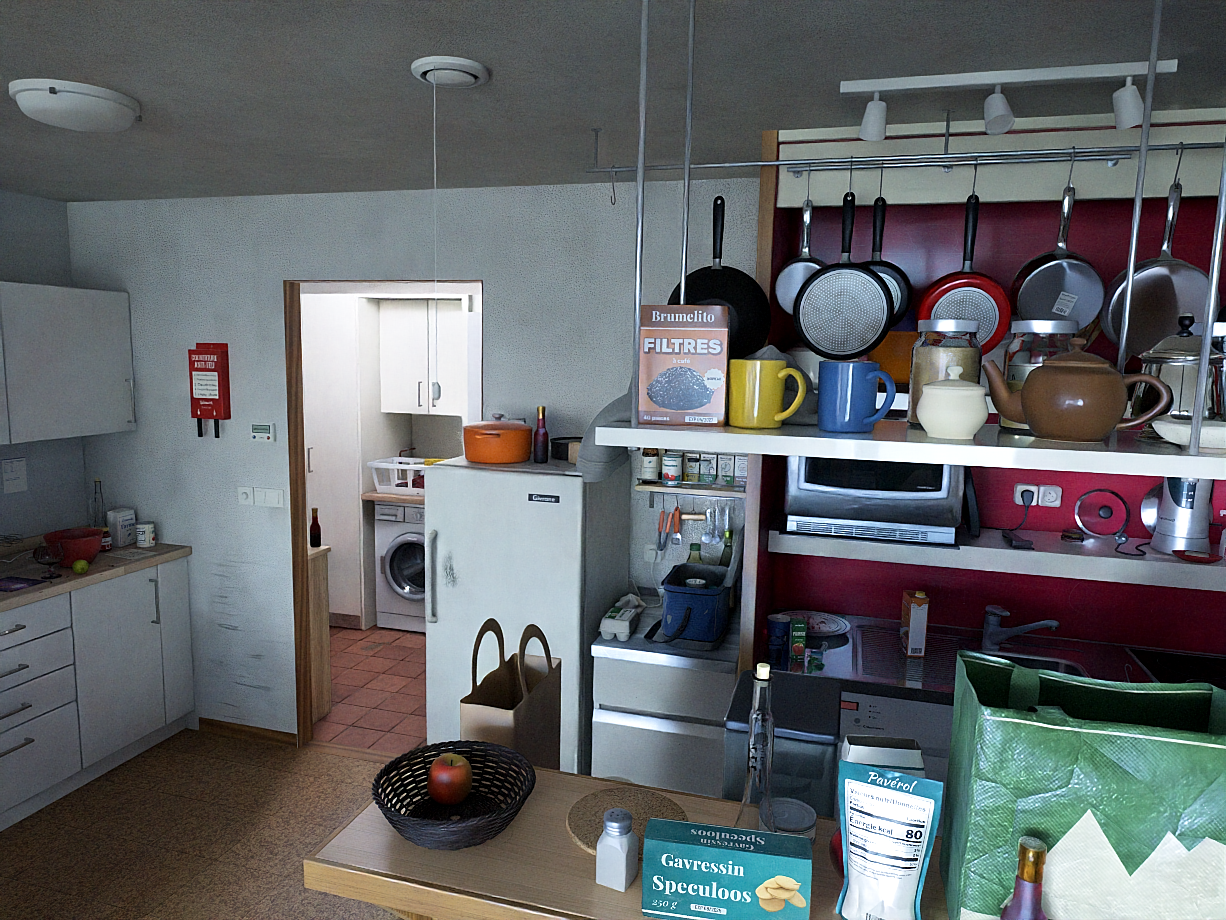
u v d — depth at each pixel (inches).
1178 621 106.42
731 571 99.95
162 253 143.74
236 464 144.85
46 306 131.80
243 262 139.33
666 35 63.26
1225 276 100.36
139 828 123.41
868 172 88.74
